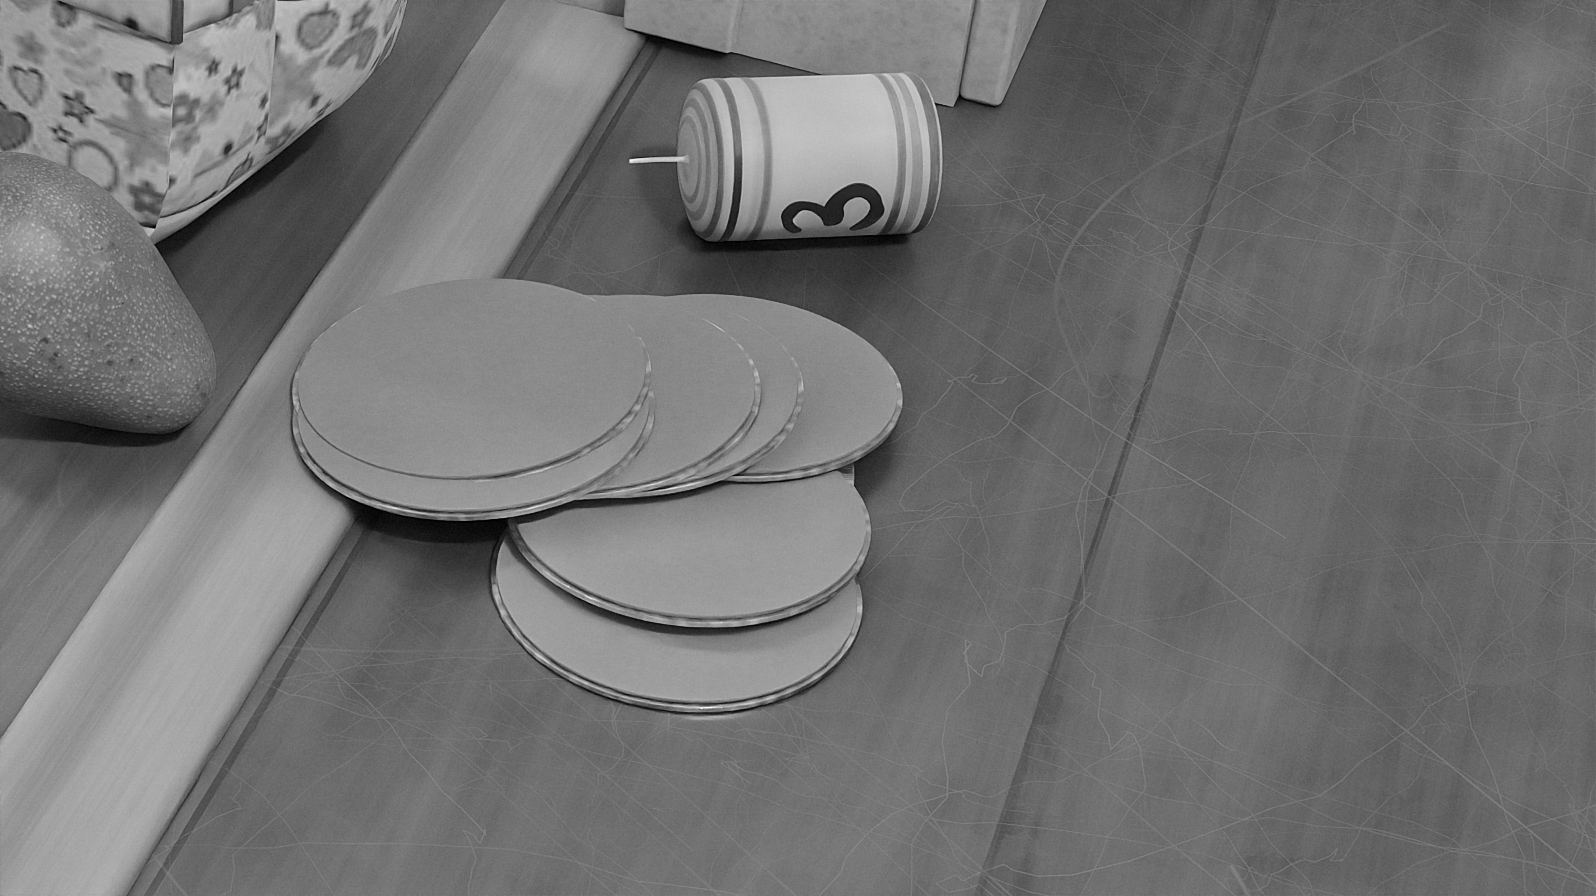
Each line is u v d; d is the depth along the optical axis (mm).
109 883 944
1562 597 1116
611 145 1254
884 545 1098
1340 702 1065
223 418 1103
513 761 1005
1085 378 1178
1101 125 1301
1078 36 1348
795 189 1190
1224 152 1296
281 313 1156
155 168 1114
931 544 1101
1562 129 1336
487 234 1195
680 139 1211
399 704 1018
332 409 1102
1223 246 1249
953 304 1203
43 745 981
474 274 1176
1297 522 1131
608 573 1057
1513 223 1281
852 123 1195
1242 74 1340
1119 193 1267
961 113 1297
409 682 1025
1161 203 1265
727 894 973
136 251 1072
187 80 1101
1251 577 1107
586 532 1072
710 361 1128
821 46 1301
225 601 1036
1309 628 1091
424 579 1061
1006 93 1311
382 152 1235
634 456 1086
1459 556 1127
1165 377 1184
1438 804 1035
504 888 966
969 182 1262
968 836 1002
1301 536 1126
